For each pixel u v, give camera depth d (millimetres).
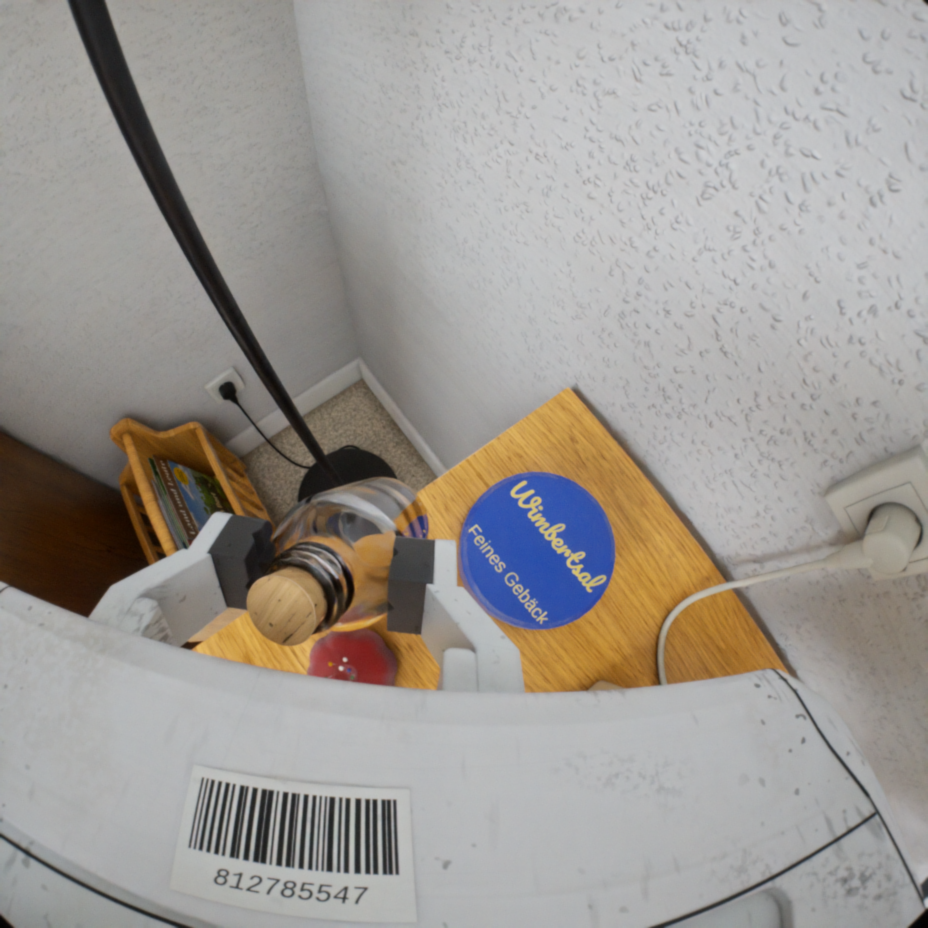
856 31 60
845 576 226
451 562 93
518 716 53
